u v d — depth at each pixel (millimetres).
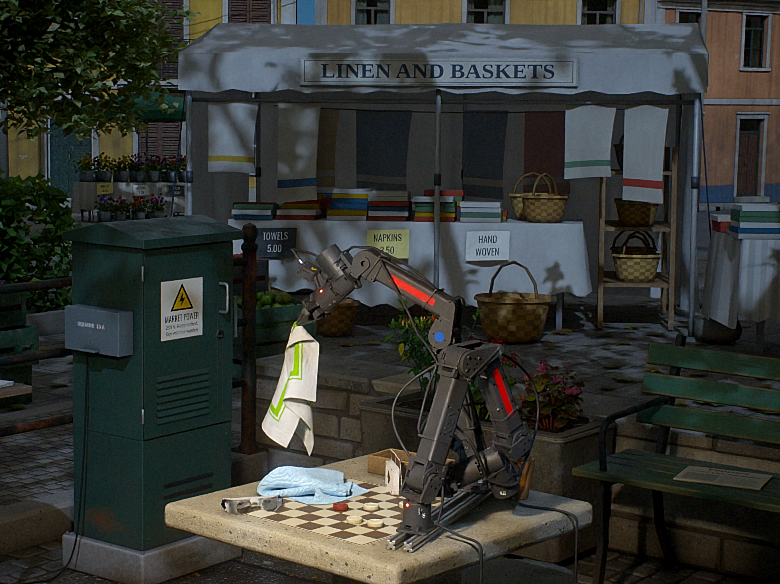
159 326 5506
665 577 5776
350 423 6798
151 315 5471
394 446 6128
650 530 5986
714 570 5859
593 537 5964
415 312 12639
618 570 5868
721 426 5587
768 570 5721
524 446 3647
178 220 5719
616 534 6073
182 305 5585
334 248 3926
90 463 5667
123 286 5487
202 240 5600
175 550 5636
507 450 3651
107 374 5574
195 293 5630
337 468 4163
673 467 5494
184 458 5673
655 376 5768
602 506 5416
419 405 6307
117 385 5550
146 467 5528
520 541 3661
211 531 3701
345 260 3911
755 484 5245
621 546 6065
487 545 3568
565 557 5816
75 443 5703
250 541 3620
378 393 6703
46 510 6090
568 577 4288
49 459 6854
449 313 3820
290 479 3853
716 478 5314
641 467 5478
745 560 5770
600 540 5446
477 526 3650
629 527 6037
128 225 5520
